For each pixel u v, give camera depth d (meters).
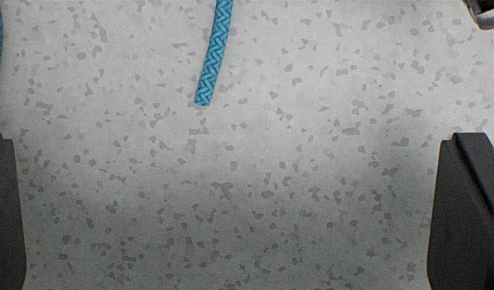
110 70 0.238
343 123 0.231
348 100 0.230
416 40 0.223
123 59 0.236
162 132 0.239
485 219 0.146
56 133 0.244
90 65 0.238
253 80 0.232
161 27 0.233
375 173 0.233
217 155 0.238
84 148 0.244
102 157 0.243
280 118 0.233
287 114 0.233
